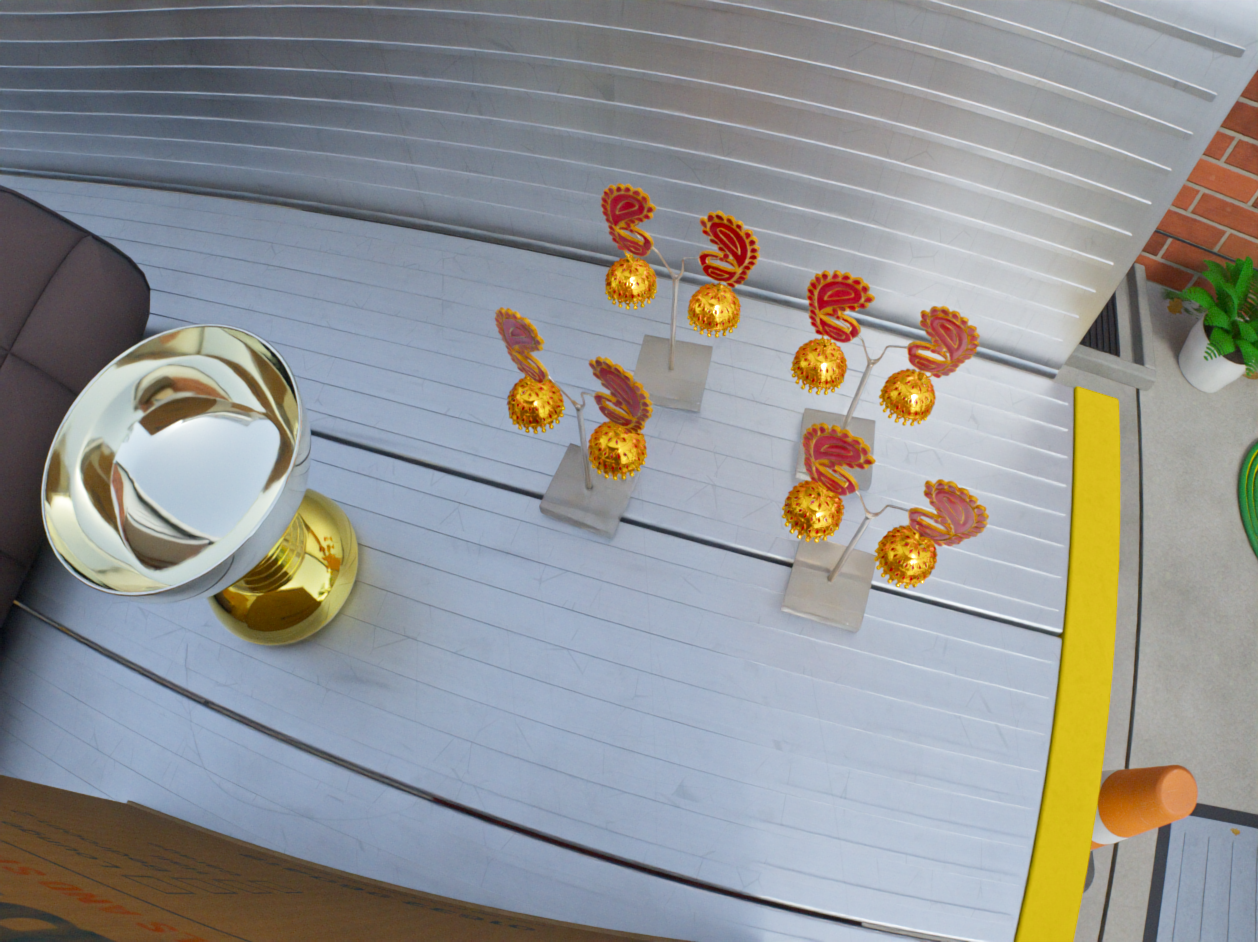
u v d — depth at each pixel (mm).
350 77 394
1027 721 340
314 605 352
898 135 334
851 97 325
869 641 361
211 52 397
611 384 286
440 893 313
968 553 379
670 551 384
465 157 430
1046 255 362
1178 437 1404
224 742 342
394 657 362
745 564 380
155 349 300
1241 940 970
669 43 328
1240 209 1325
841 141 348
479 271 468
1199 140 272
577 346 441
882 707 347
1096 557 374
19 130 505
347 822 327
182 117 453
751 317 446
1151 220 317
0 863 115
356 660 362
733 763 338
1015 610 365
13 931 82
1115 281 357
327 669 360
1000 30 270
